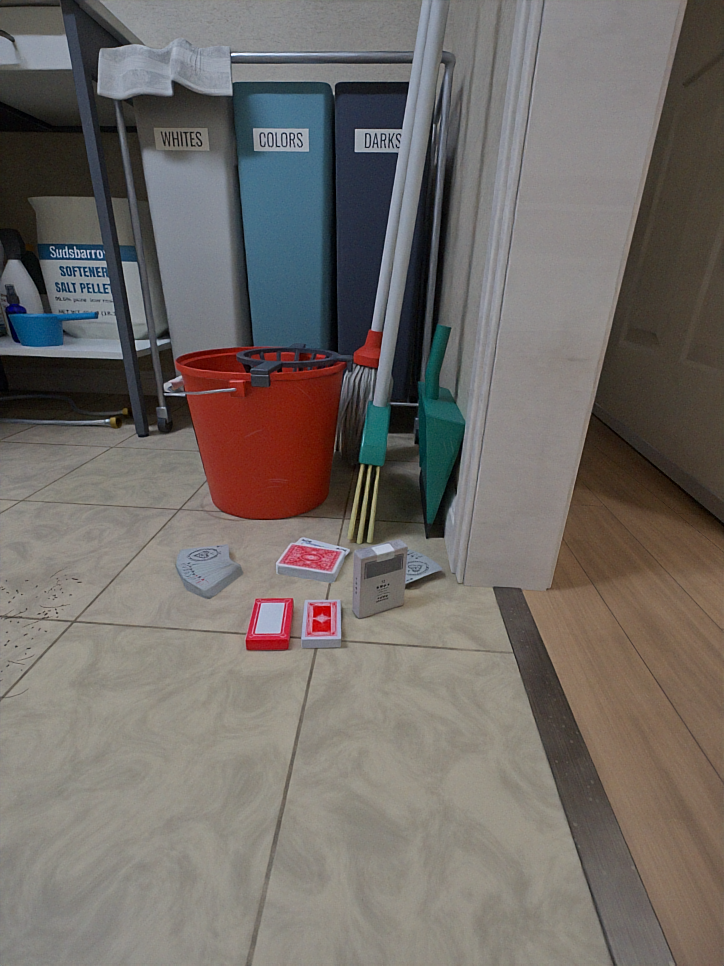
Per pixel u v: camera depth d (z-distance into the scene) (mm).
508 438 563
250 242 1076
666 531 814
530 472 578
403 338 1140
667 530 818
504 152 473
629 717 460
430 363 769
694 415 950
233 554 714
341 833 357
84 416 1383
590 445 1245
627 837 360
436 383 780
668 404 1056
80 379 1645
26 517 806
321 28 1223
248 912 312
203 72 913
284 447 755
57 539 741
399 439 1253
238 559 701
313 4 1205
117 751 414
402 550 573
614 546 763
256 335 1164
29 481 944
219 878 329
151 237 1292
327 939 300
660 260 1161
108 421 1276
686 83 1110
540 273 489
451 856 345
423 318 1492
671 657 536
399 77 1251
